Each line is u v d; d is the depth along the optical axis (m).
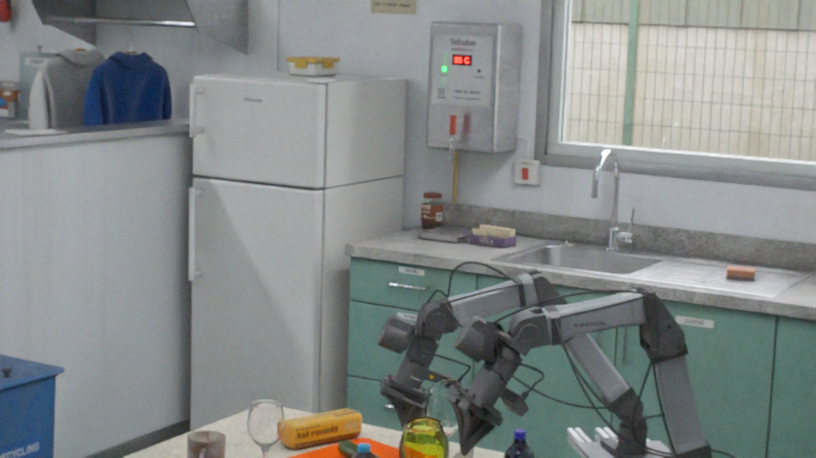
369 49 5.447
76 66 5.767
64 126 5.780
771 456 4.228
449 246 4.904
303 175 4.907
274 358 5.066
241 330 5.126
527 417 4.629
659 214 4.931
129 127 4.978
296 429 3.119
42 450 4.204
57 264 4.728
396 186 5.361
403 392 2.962
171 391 5.328
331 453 3.112
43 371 4.167
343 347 5.154
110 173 4.906
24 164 4.549
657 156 4.931
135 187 5.027
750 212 4.767
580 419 4.533
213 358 5.208
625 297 2.558
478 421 2.578
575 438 3.196
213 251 5.148
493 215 5.242
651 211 4.945
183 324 5.347
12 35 6.388
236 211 5.073
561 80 5.081
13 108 6.308
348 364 4.963
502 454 3.155
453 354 4.743
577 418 4.538
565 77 5.111
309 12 5.566
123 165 4.959
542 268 4.549
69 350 4.823
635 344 4.406
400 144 5.353
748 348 4.224
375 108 5.169
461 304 2.942
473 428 2.576
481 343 2.549
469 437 2.577
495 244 4.912
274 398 5.087
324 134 4.898
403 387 2.948
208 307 5.191
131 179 5.004
